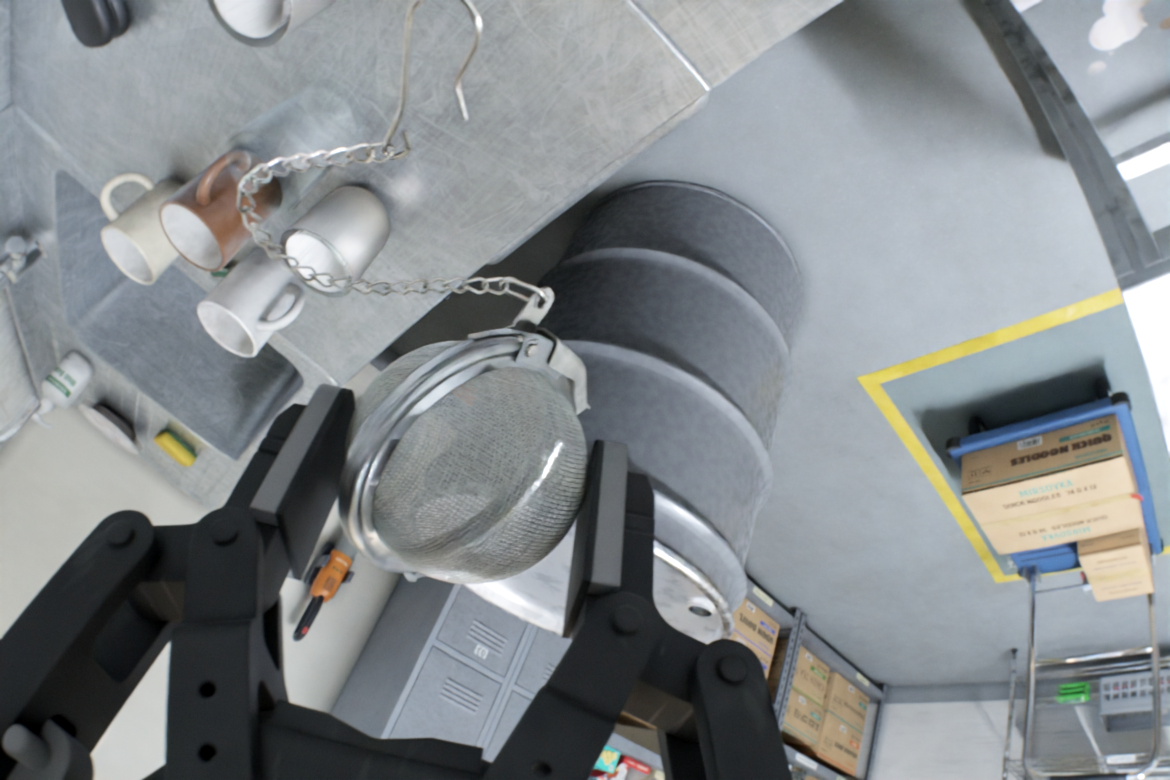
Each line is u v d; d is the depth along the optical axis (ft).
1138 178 3.034
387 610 6.689
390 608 6.662
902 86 3.367
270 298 2.016
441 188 1.604
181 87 1.587
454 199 1.620
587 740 0.264
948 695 9.666
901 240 4.200
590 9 1.103
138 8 1.382
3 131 1.961
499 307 6.401
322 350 2.479
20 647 0.240
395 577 7.011
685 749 0.344
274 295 2.030
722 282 3.956
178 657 0.249
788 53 3.502
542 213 1.559
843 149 3.861
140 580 0.300
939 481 5.978
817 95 3.644
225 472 4.502
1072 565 5.355
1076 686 7.136
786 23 0.995
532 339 0.409
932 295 4.435
